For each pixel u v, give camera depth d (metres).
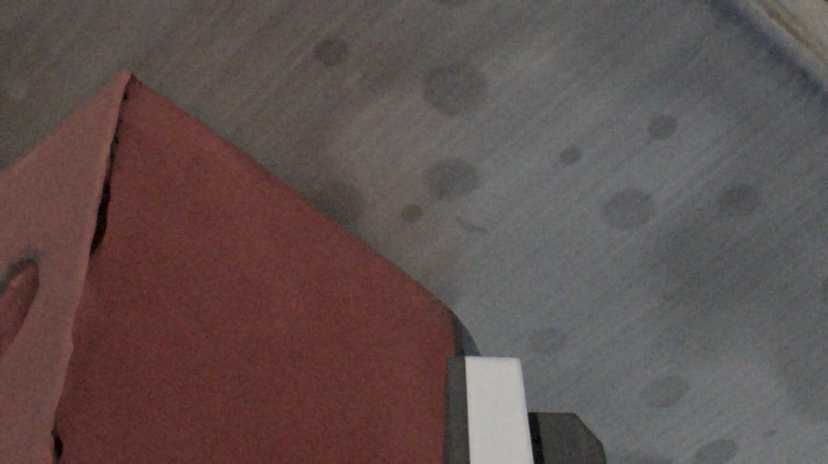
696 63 0.127
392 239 0.134
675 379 0.154
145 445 0.086
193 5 0.115
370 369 0.118
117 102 0.111
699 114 0.131
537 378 0.150
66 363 0.084
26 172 0.116
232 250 0.112
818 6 0.149
